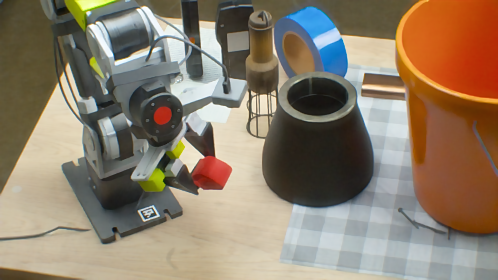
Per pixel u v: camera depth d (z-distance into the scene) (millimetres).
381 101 2004
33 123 3475
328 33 1949
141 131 1618
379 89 2004
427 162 1721
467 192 1708
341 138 1781
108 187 1801
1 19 3859
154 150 1646
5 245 1796
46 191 1878
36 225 1824
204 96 1566
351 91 1805
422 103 1648
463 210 1738
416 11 1724
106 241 1790
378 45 2117
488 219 1743
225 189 1866
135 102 1553
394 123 1962
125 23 1558
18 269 1760
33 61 3690
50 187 1885
